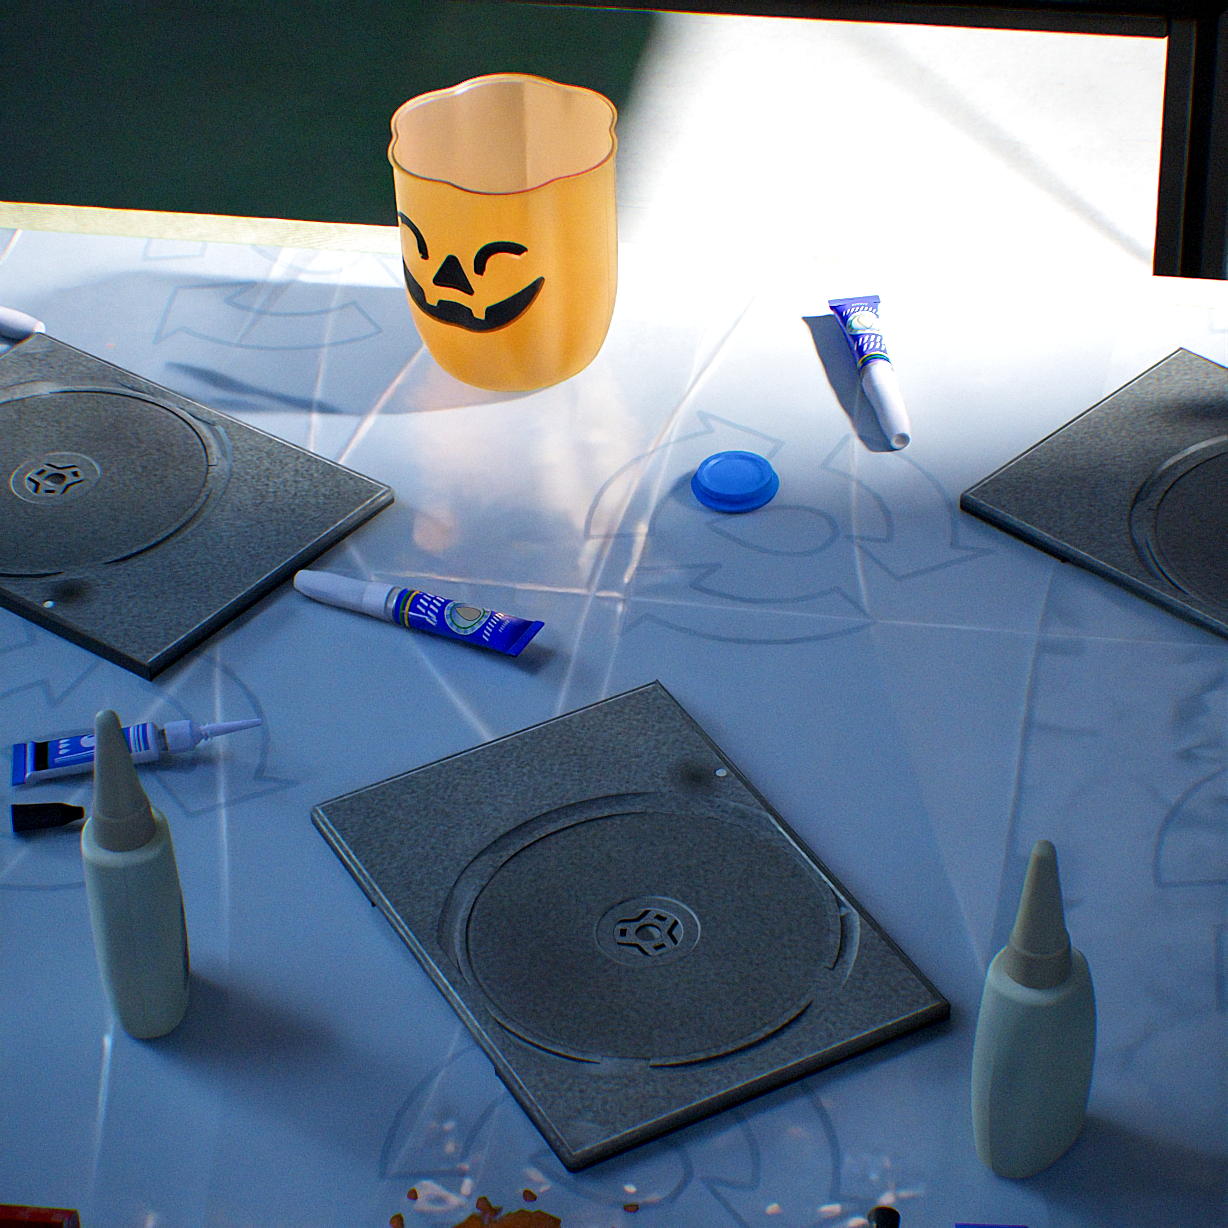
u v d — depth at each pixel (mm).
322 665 1273
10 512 1344
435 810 1196
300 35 2690
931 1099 1092
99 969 1153
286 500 1341
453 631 1273
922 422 1379
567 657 1271
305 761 1232
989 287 1449
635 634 1281
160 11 2729
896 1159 1073
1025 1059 1029
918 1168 1070
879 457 1361
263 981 1145
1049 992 1024
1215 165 1662
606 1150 1071
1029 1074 1032
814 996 1119
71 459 1371
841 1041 1101
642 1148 1081
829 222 2449
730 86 2603
